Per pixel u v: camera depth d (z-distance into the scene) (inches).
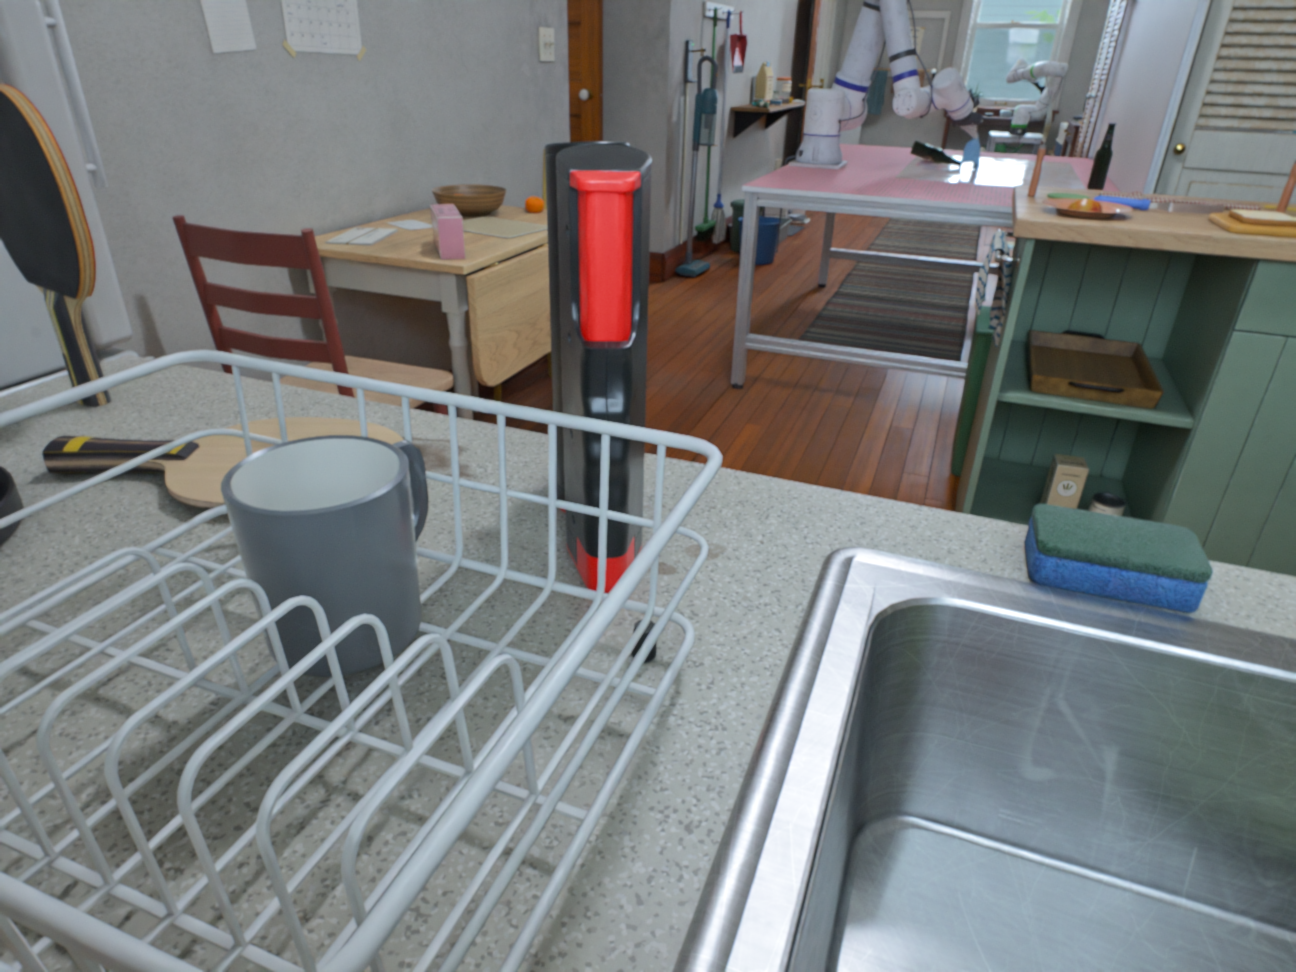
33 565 19.79
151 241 70.20
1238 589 20.14
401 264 79.26
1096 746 19.33
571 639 16.36
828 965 18.20
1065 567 19.60
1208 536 74.61
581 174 15.58
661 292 183.06
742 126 220.19
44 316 31.51
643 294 17.46
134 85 66.25
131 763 14.45
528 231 91.36
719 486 24.29
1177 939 19.11
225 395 29.62
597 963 11.48
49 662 16.73
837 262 214.43
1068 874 20.57
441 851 7.42
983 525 22.62
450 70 103.63
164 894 10.82
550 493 17.03
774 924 11.96
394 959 11.46
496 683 16.50
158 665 15.51
